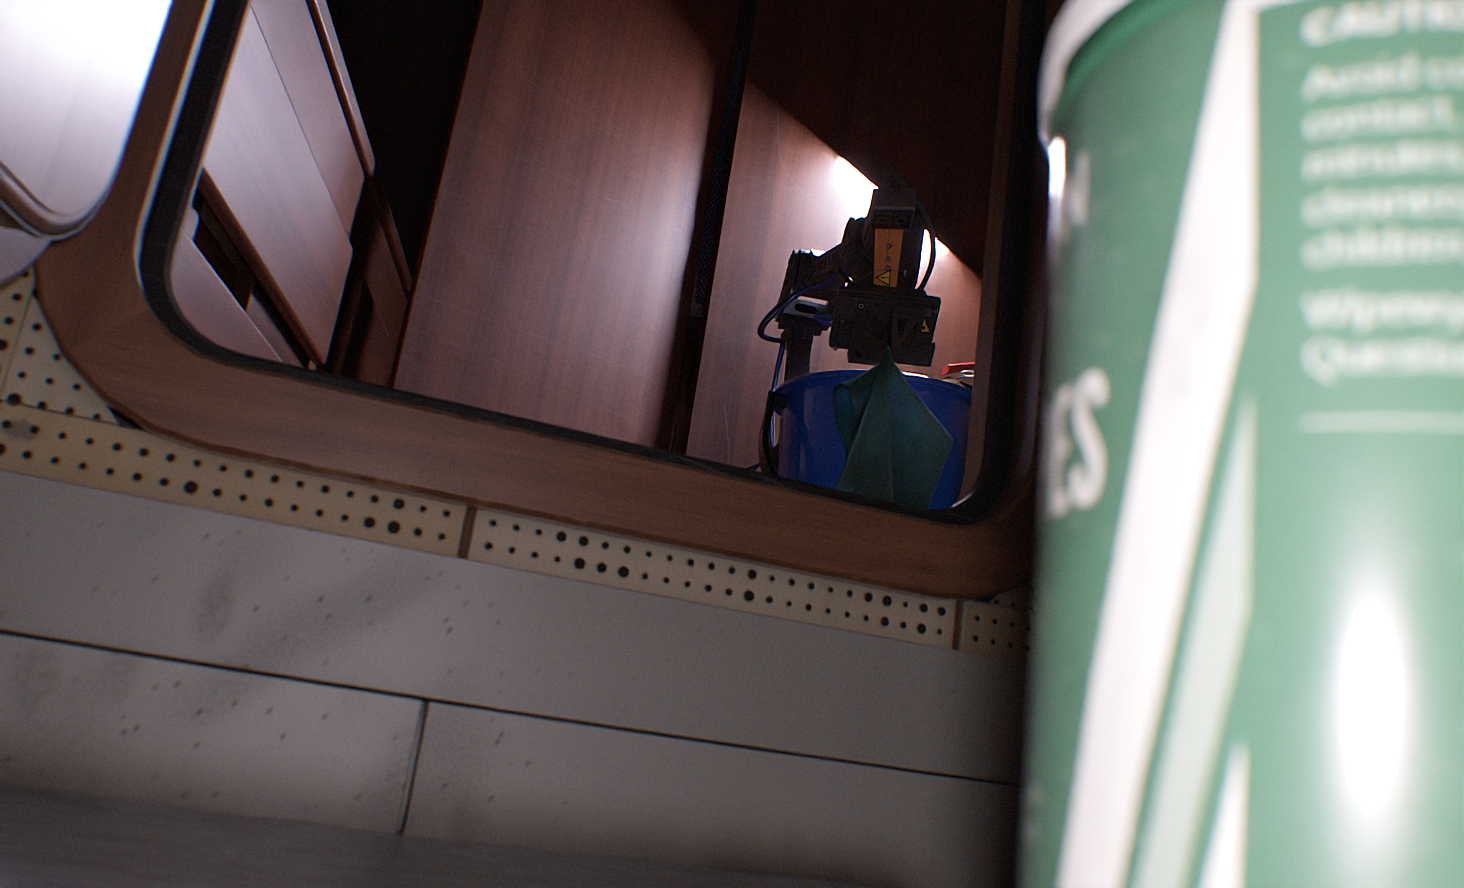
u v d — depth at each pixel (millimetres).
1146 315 169
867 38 2027
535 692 551
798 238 1898
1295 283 152
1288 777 137
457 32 3122
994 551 696
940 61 2075
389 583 537
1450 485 137
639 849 554
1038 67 822
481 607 550
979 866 616
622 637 571
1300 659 140
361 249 1579
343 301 1532
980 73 2102
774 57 1950
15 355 543
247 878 338
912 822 607
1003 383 758
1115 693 158
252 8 951
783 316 1724
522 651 552
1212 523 151
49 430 542
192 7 588
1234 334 156
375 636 530
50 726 474
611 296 1733
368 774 515
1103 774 157
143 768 484
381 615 533
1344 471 142
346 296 1543
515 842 534
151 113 571
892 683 618
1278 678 141
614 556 630
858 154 1972
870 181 1970
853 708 607
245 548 517
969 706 632
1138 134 179
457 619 544
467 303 1573
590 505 613
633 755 562
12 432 536
